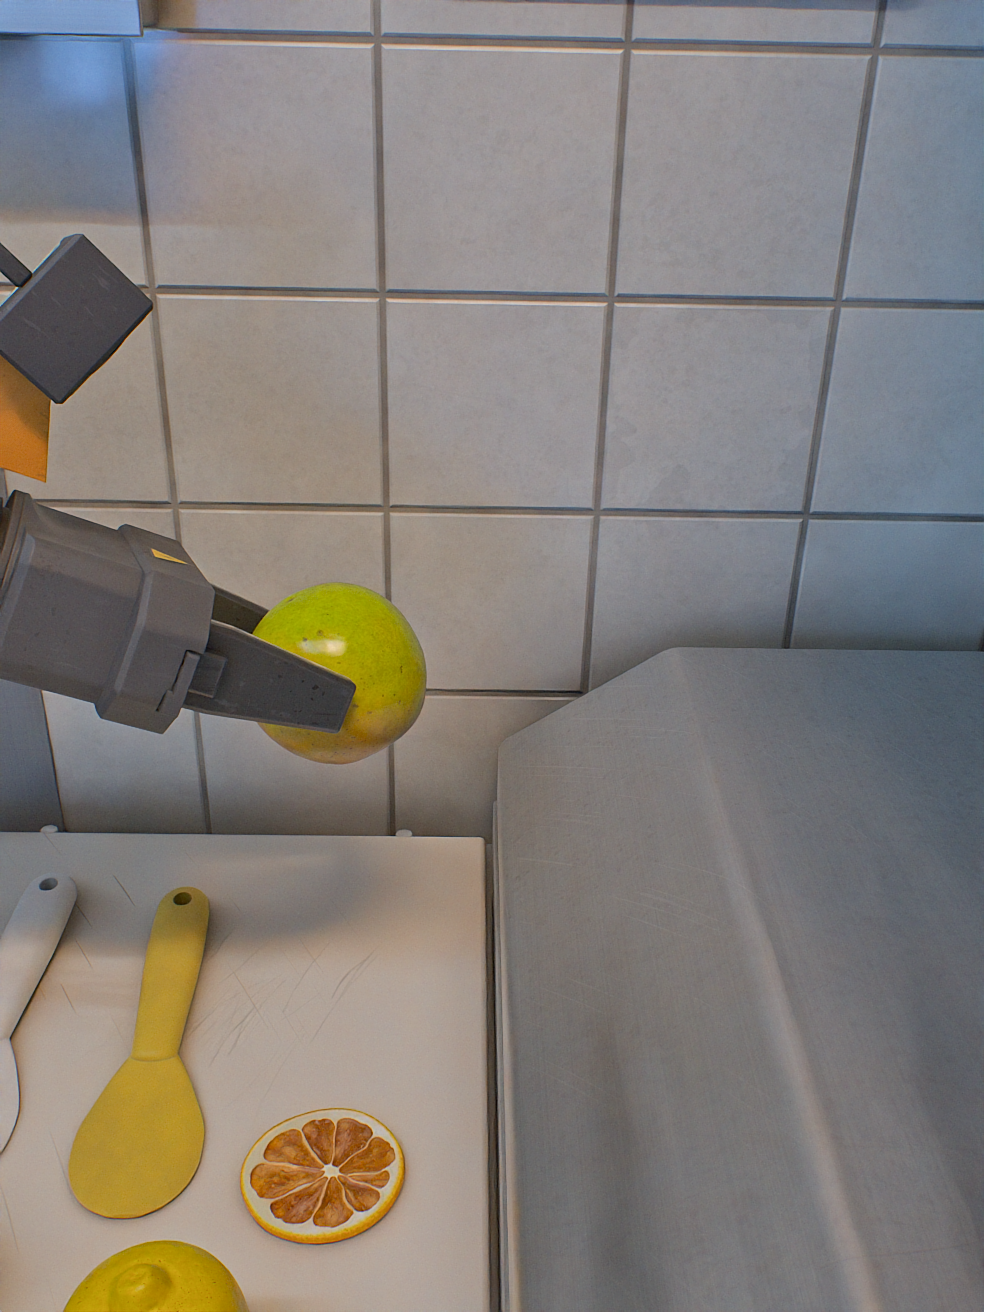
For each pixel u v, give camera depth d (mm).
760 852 497
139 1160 496
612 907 513
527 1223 411
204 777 717
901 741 573
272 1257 464
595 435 623
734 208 572
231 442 623
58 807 724
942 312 595
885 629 675
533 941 525
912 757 561
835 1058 402
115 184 565
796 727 582
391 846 687
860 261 584
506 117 553
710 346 602
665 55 542
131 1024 566
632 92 549
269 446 624
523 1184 425
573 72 545
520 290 589
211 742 706
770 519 645
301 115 552
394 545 650
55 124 553
